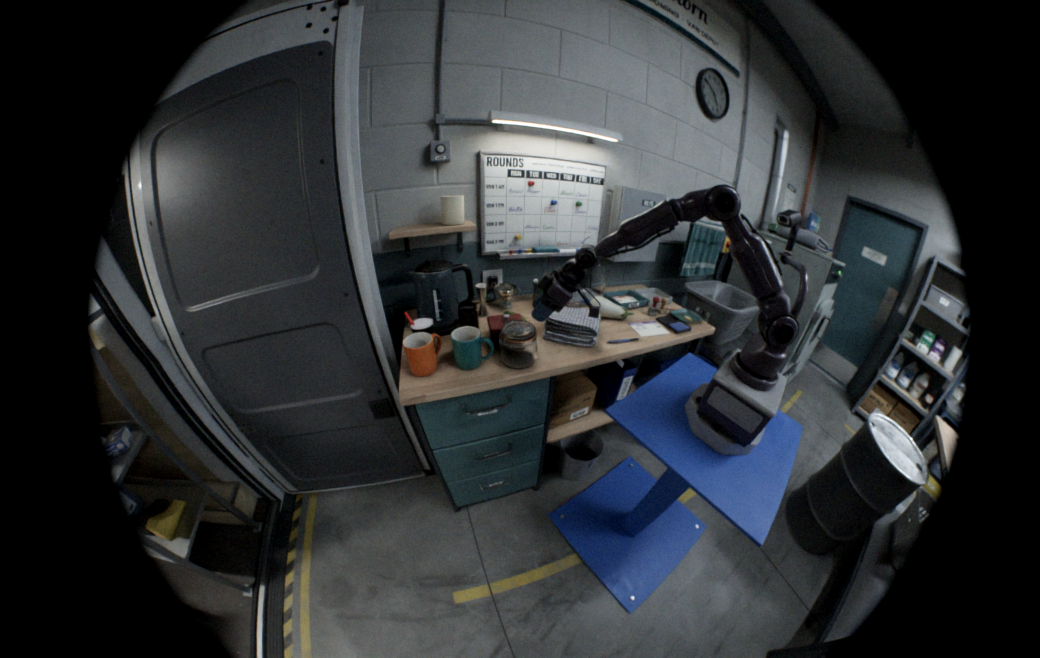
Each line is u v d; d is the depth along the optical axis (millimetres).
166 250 302
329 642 426
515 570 859
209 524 586
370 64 480
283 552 683
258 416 680
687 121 931
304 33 239
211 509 566
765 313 409
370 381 820
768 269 372
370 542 870
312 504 947
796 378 1961
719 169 1145
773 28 521
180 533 294
